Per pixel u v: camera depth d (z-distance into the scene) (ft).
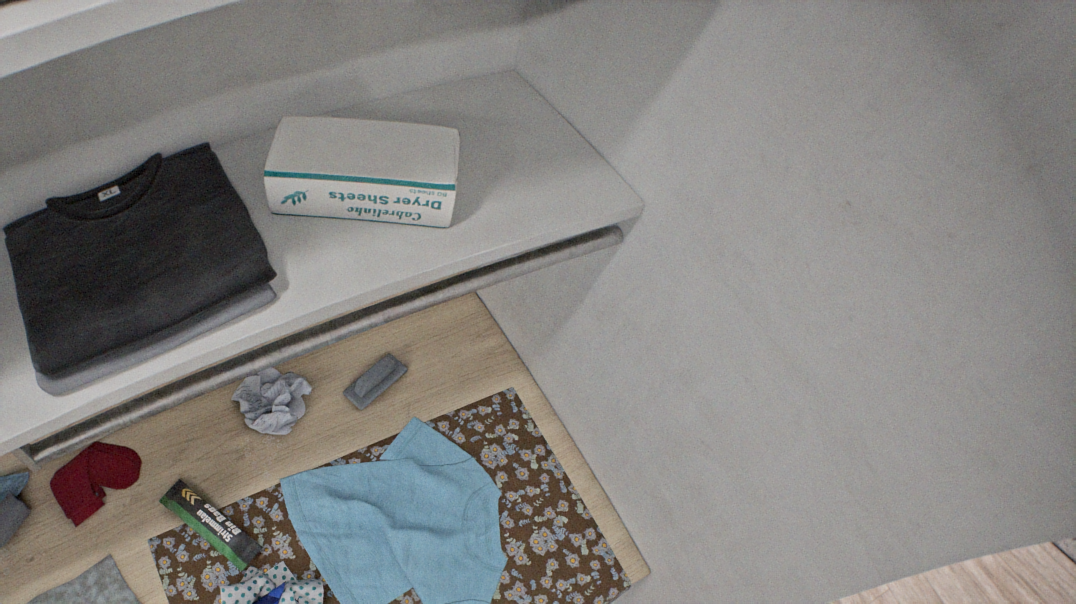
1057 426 1.211
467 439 3.571
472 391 3.694
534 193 2.196
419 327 3.866
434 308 3.922
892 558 1.719
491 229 2.120
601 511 3.411
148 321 1.850
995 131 1.126
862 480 1.740
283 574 3.274
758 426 2.128
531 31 2.293
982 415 1.327
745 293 1.932
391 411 3.644
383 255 2.070
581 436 3.479
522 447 3.554
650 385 2.686
